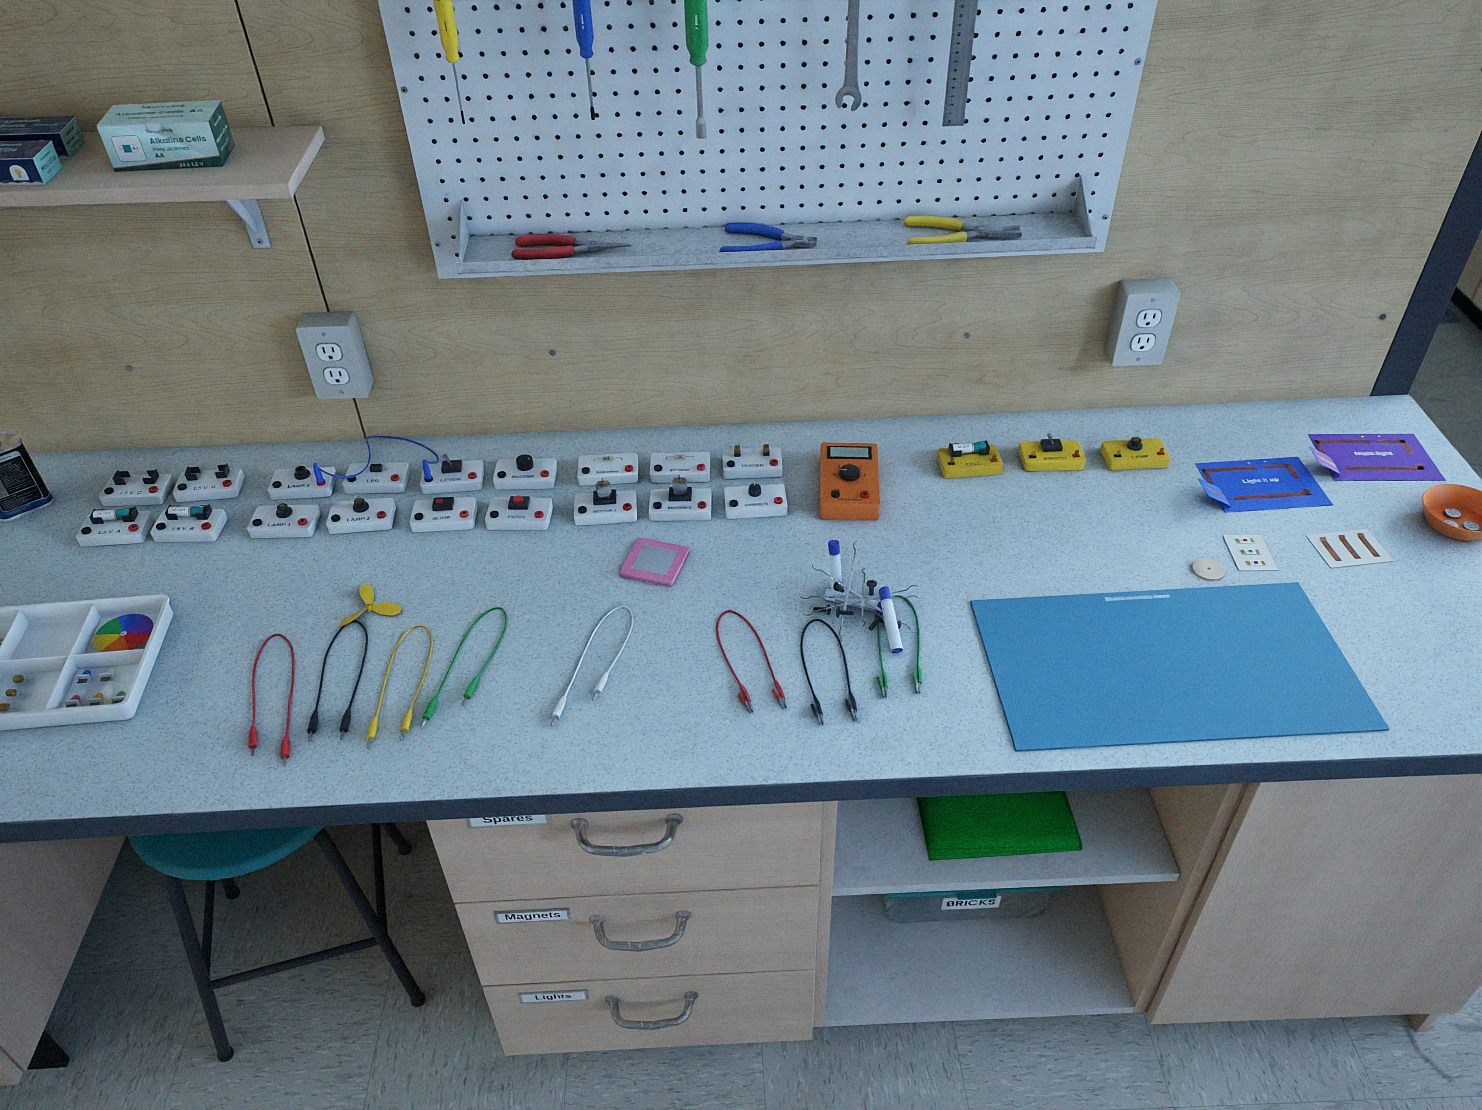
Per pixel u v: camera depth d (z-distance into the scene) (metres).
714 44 1.368
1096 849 1.561
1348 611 1.442
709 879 1.426
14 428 1.726
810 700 1.353
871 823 1.599
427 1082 1.791
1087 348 1.706
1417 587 1.471
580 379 1.706
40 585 1.533
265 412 1.724
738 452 1.676
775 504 1.597
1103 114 1.443
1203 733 1.301
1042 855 1.555
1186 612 1.443
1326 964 1.625
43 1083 1.808
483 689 1.378
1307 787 1.345
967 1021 1.842
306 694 1.379
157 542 1.593
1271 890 1.491
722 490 1.650
